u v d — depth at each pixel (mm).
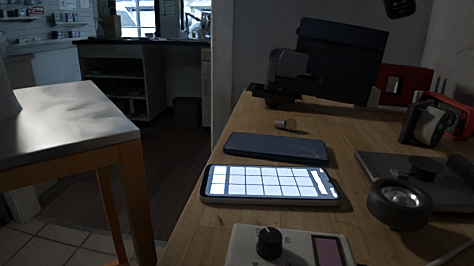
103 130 367
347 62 562
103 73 2649
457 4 571
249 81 855
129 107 2901
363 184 328
